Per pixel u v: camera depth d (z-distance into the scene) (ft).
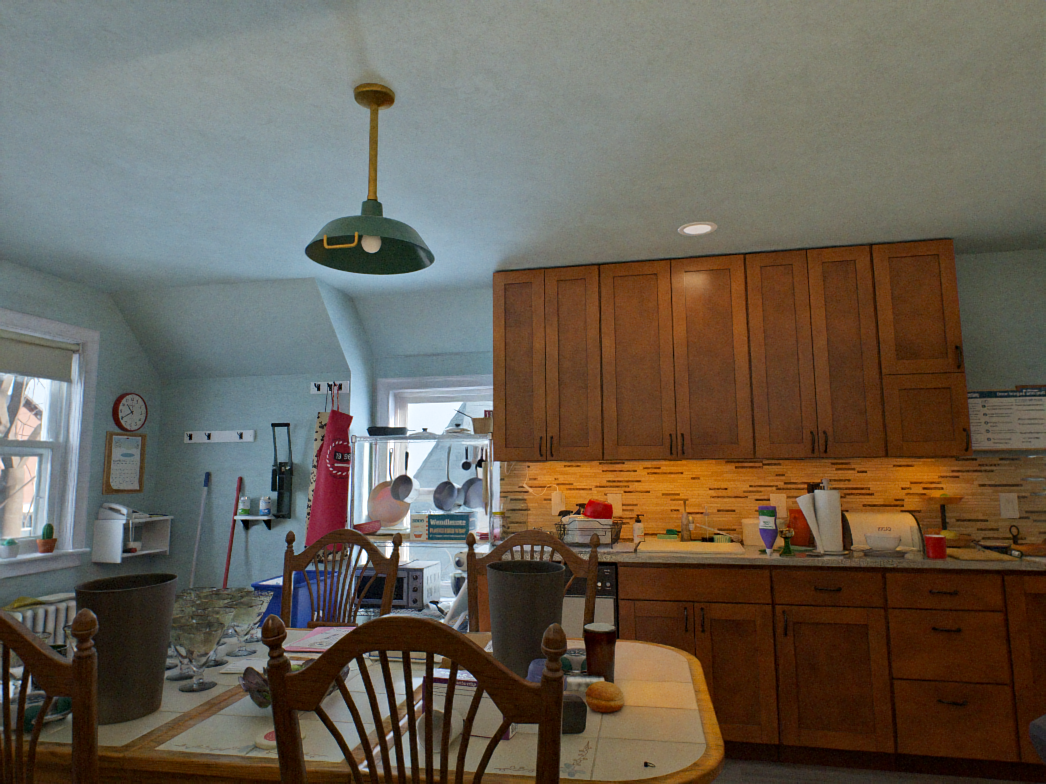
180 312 13.901
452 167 8.273
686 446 11.402
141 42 5.823
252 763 4.242
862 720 9.517
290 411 14.419
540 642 5.558
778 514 11.915
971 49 6.019
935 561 9.478
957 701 9.275
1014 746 9.071
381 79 6.403
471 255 11.663
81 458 13.032
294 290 13.133
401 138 7.541
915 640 9.473
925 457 11.544
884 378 10.866
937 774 9.493
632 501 12.504
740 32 5.757
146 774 4.448
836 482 11.796
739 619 9.999
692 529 11.397
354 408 14.316
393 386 15.137
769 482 12.032
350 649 3.490
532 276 12.356
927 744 9.290
